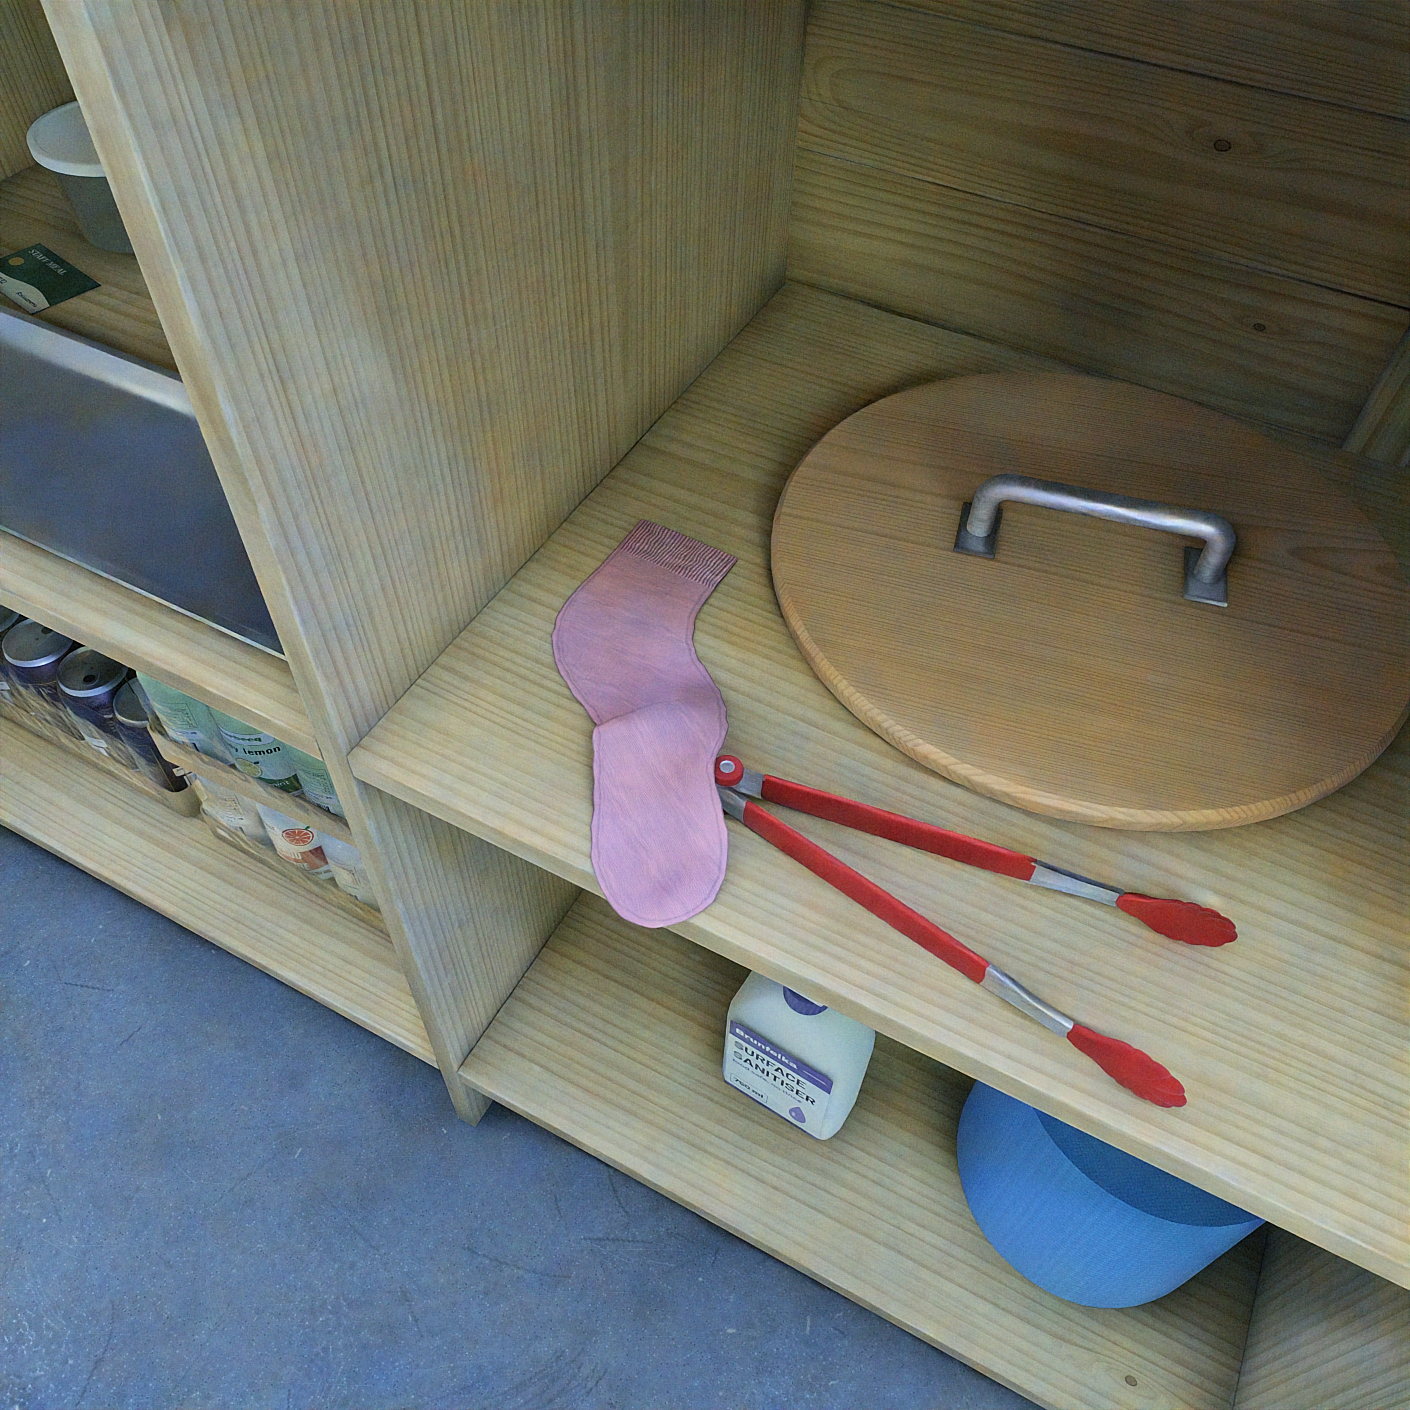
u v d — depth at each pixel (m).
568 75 0.535
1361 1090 0.488
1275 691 0.609
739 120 0.710
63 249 0.881
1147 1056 0.463
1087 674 0.612
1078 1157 0.675
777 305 0.861
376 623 0.564
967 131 0.843
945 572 0.659
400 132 0.451
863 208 0.921
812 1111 0.815
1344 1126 0.478
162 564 0.662
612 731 0.568
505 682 0.618
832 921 0.531
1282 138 0.753
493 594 0.659
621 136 0.596
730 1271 0.916
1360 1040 0.502
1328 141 0.742
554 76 0.526
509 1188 0.951
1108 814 0.558
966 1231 0.828
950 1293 0.802
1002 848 0.531
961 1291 0.803
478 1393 0.857
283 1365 0.865
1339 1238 0.452
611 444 0.721
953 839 0.535
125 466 0.716
